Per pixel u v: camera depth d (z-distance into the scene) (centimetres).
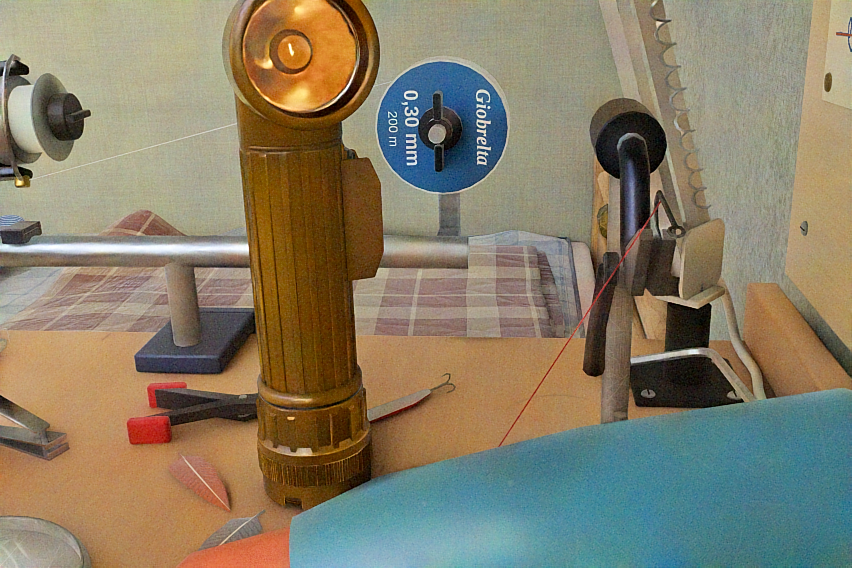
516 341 53.5
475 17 145.6
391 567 13.5
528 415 44.6
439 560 13.5
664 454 13.9
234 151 157.5
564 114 149.1
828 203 43.9
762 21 61.1
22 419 42.6
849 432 13.8
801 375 41.3
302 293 34.4
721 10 74.2
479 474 14.2
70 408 47.0
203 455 41.9
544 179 153.0
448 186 46.4
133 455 42.1
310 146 32.8
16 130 47.3
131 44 153.3
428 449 41.8
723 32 73.3
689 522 13.3
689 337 45.3
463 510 13.7
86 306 113.3
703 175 81.2
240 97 30.7
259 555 14.4
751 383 47.2
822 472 13.5
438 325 106.8
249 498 38.3
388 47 148.7
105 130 158.8
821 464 13.6
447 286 119.9
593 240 148.5
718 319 74.5
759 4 62.0
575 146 150.6
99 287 120.2
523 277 122.4
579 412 44.8
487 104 44.8
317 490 36.8
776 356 45.5
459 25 146.3
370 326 106.9
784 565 13.5
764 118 60.4
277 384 36.0
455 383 48.4
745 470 13.6
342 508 14.4
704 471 13.6
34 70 156.7
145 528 36.5
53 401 47.8
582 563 13.3
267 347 35.6
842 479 13.5
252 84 29.7
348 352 36.3
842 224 41.9
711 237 44.7
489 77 46.2
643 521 13.3
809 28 50.9
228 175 159.0
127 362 52.4
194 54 152.6
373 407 46.0
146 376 50.5
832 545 13.4
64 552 34.8
